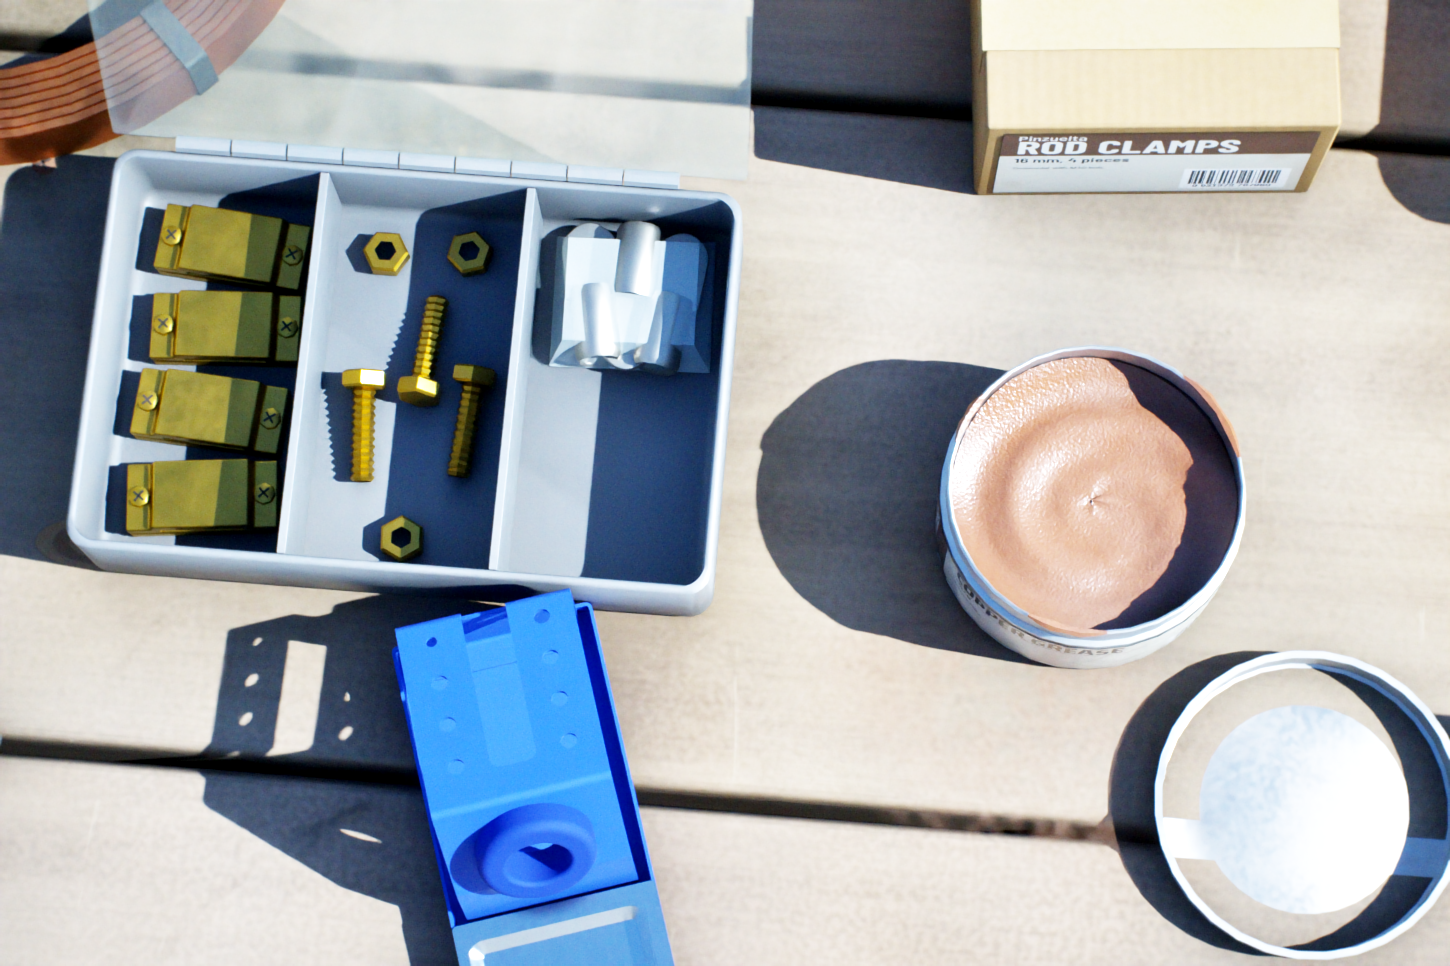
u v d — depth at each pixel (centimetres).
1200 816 104.0
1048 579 101.7
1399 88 109.4
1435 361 107.3
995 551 102.1
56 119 106.9
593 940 102.5
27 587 105.9
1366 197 108.6
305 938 103.3
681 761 104.5
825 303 107.9
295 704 105.0
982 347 107.5
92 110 106.9
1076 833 106.1
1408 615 105.4
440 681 104.5
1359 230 108.3
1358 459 106.6
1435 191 108.6
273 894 103.7
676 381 106.9
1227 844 103.7
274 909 103.6
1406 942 103.1
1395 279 107.9
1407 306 107.7
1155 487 102.5
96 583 106.0
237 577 104.9
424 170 104.8
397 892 103.7
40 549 106.2
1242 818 103.9
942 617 105.5
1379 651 105.1
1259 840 103.7
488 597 104.7
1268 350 107.4
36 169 109.1
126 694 105.1
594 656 104.6
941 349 107.5
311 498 106.1
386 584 104.0
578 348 105.8
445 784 97.6
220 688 105.2
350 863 103.9
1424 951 103.0
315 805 104.3
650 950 101.9
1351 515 106.1
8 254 108.5
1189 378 101.8
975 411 101.5
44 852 104.0
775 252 108.3
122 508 106.1
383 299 107.6
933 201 108.6
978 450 102.6
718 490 102.6
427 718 98.7
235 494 104.9
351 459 106.4
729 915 103.4
